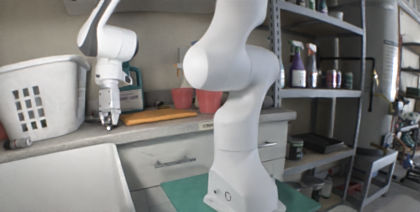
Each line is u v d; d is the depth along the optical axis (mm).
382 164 1434
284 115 836
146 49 1122
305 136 1614
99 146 596
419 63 2461
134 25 1053
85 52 529
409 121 2097
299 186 1472
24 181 536
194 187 662
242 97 506
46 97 592
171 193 636
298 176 1923
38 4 828
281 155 948
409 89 2169
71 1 740
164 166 708
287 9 859
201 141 777
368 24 1143
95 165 605
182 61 1211
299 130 1743
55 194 580
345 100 1499
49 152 564
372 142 1418
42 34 892
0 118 581
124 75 690
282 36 1400
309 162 1238
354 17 1203
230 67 421
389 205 107
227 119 493
